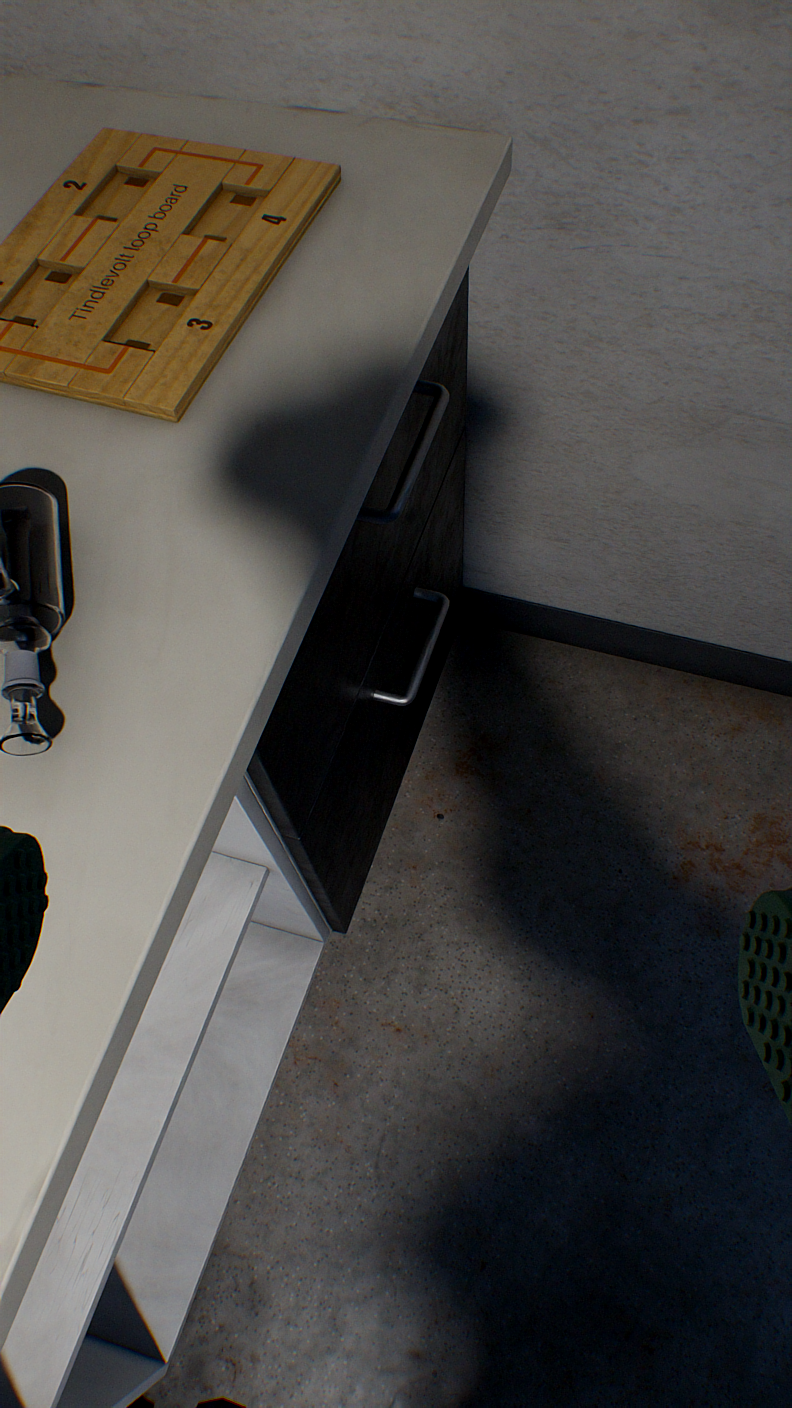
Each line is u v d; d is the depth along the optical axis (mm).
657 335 952
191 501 600
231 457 613
